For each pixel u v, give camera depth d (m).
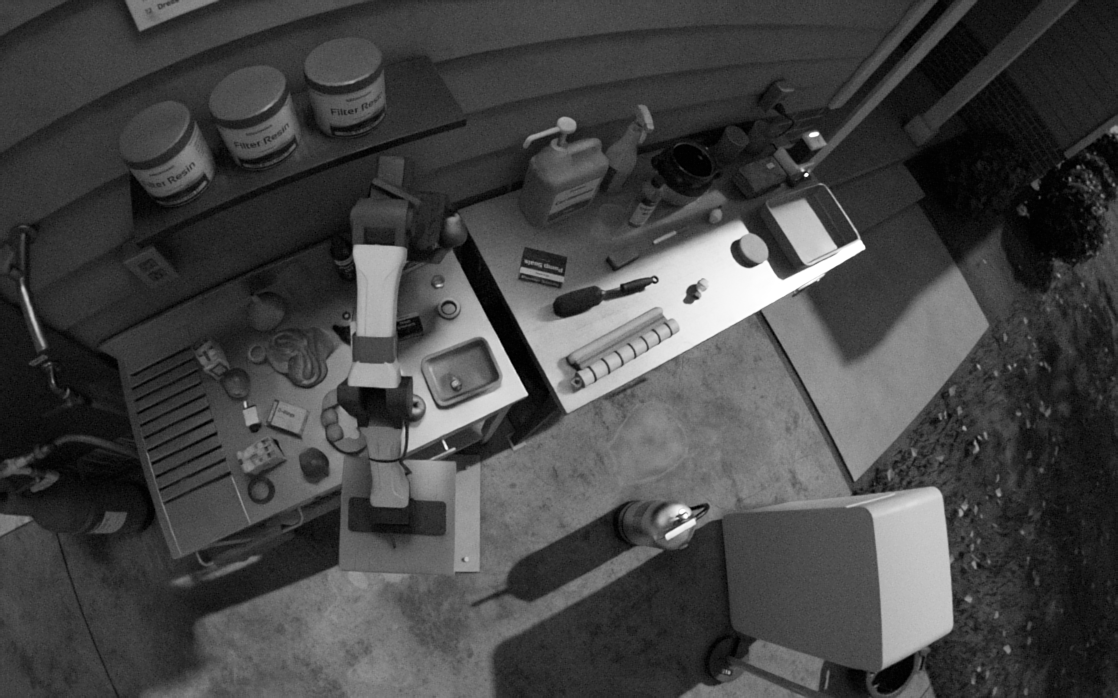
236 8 0.468
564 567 1.786
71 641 1.225
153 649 1.328
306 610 1.539
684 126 1.389
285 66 0.599
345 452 0.962
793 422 2.199
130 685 1.244
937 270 2.870
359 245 0.566
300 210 0.911
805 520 1.439
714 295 1.294
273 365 0.986
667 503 1.554
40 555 1.301
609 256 1.237
